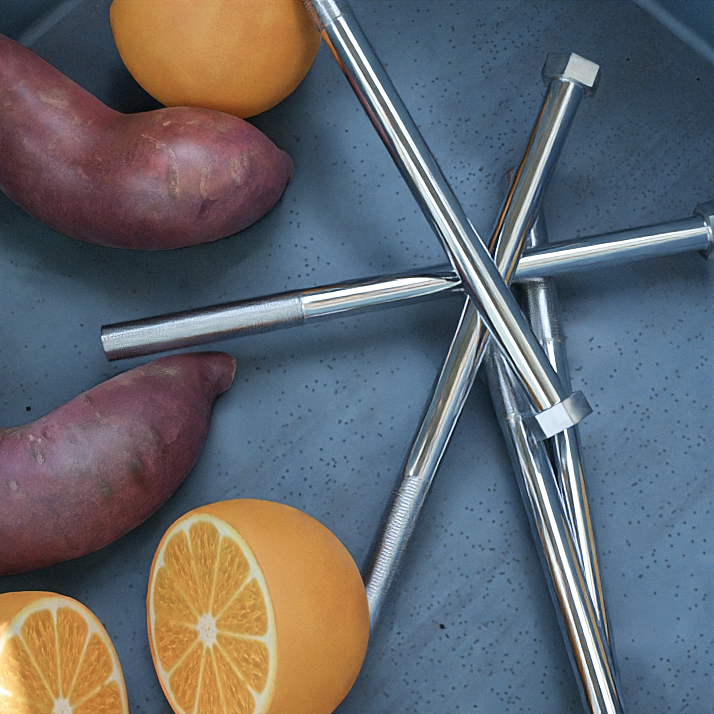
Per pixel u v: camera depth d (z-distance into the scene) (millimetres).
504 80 661
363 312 590
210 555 515
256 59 579
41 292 623
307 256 631
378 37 667
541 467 573
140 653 573
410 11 672
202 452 601
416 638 577
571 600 550
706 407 611
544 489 568
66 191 577
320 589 495
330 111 654
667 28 671
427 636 577
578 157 648
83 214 579
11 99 579
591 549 571
